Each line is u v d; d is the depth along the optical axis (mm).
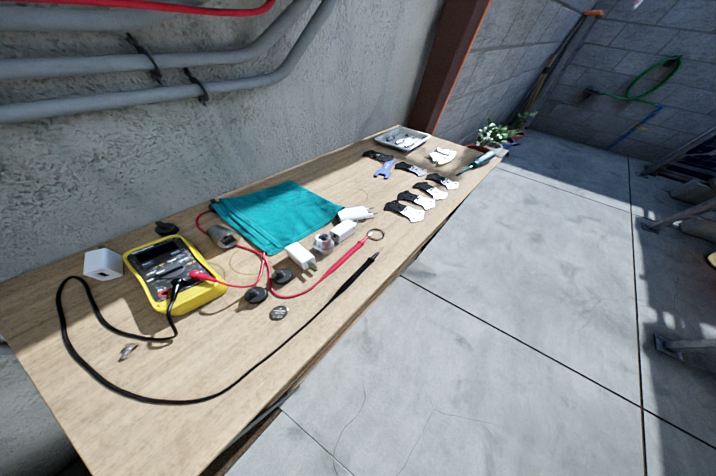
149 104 264
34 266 284
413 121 728
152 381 217
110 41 214
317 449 700
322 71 405
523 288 1201
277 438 708
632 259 1442
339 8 354
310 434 722
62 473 618
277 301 285
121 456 182
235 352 241
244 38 289
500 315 1078
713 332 1131
